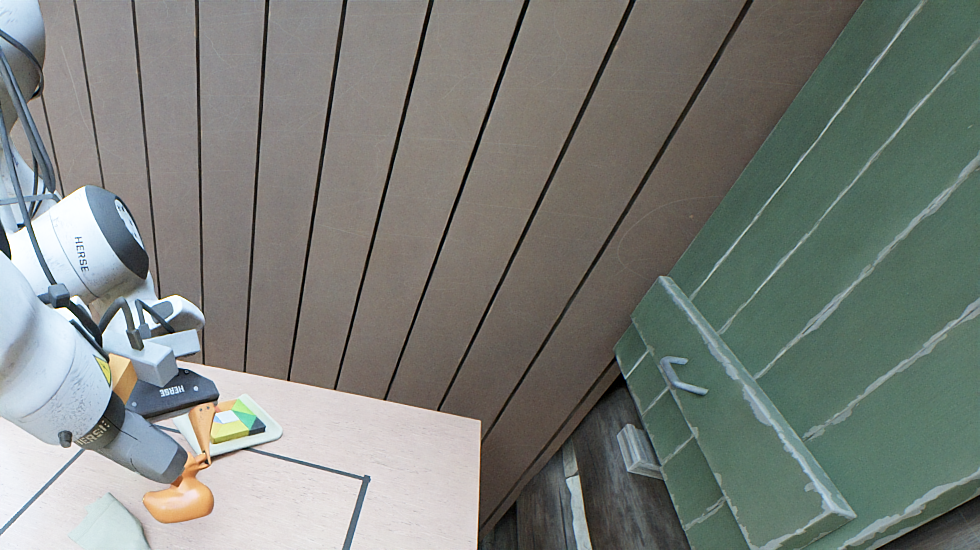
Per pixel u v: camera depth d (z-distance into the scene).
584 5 0.501
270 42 0.661
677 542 0.567
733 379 0.440
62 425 0.297
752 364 0.439
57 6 0.734
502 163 0.653
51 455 0.821
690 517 0.465
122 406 0.352
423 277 0.821
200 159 0.841
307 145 0.745
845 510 0.304
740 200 0.524
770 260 0.450
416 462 0.761
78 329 0.287
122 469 0.783
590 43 0.523
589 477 0.794
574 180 0.630
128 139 0.858
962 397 0.253
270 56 0.674
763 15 0.442
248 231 0.897
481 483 1.099
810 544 0.329
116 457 0.358
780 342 0.411
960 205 0.275
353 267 0.863
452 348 0.894
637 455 0.567
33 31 0.365
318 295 0.934
